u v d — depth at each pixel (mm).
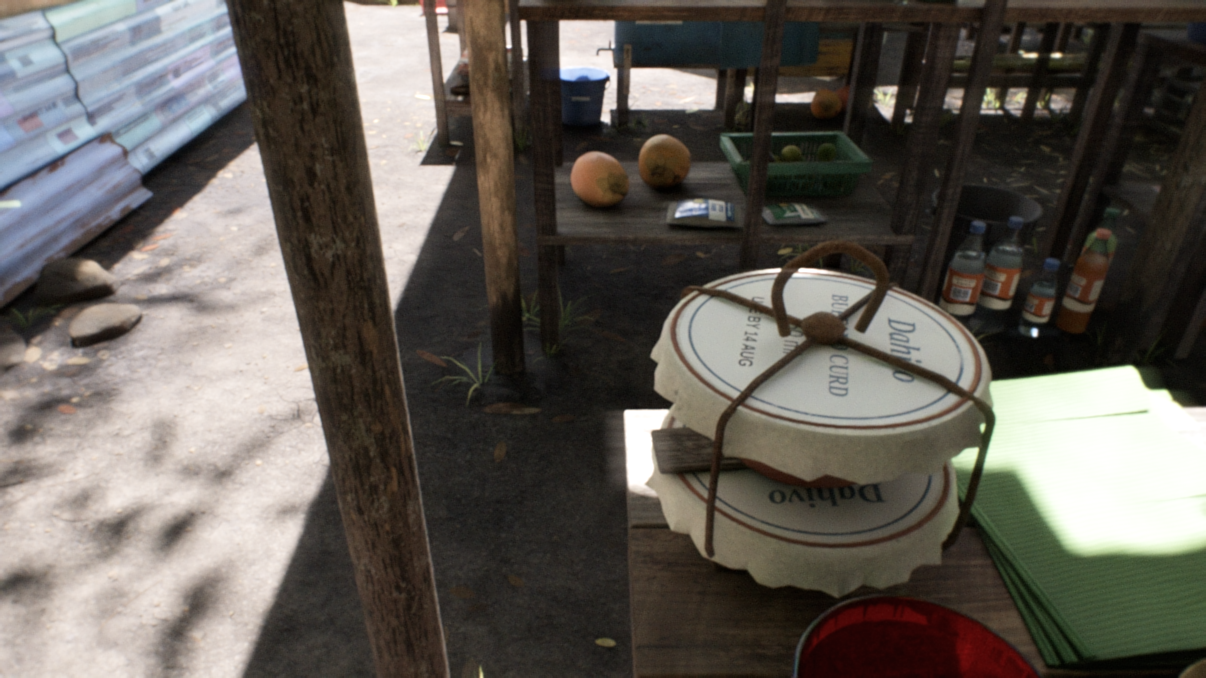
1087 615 473
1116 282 2456
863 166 2091
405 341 2150
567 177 2274
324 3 553
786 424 397
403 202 2976
